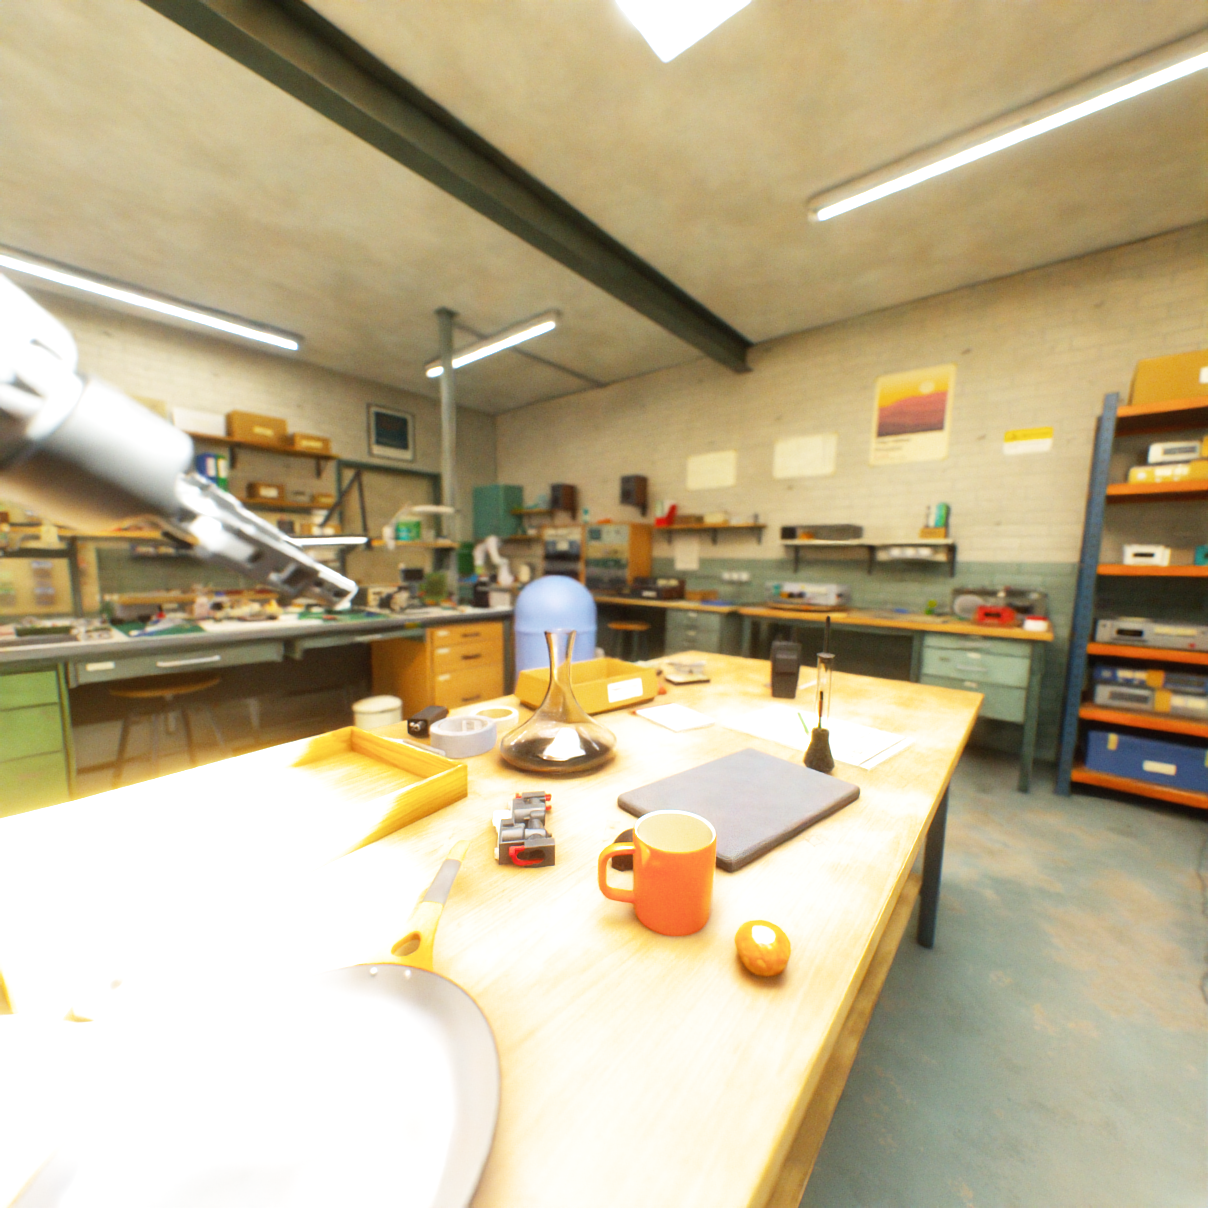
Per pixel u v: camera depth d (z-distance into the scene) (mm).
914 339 3006
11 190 2185
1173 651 2086
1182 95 1659
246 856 493
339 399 4326
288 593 291
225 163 2014
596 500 4688
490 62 1585
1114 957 1378
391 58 1578
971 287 2820
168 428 258
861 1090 1021
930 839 1370
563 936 460
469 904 500
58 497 226
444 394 3257
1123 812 2192
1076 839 1970
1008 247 2468
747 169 2002
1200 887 1686
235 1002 387
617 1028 371
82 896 491
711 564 3978
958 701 1267
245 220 2358
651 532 4284
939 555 2836
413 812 648
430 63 1592
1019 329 2700
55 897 489
